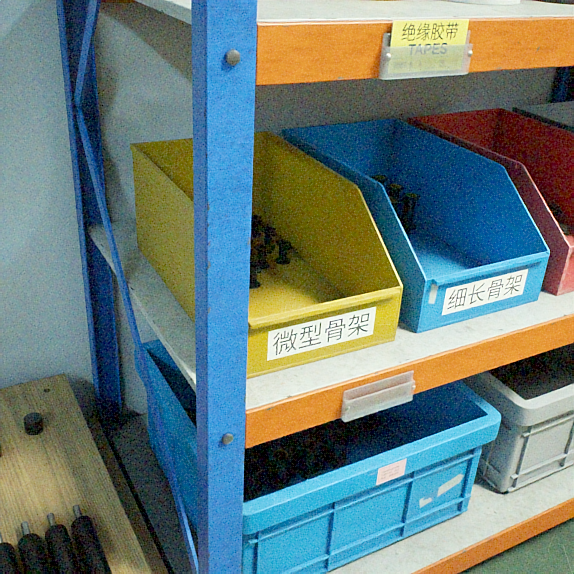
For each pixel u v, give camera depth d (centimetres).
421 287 80.0
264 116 112.0
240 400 67.0
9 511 85.8
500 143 122.3
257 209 105.3
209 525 72.7
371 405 77.0
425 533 104.9
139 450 117.1
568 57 68.2
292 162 94.9
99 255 107.6
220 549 75.3
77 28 91.7
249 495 105.3
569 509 113.8
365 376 74.7
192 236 76.4
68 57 92.8
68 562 76.9
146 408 126.4
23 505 86.8
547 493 113.7
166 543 100.5
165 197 82.7
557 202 114.1
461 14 61.4
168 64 100.7
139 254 96.7
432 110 128.4
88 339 114.2
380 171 114.0
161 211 85.2
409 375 78.0
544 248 88.5
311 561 94.0
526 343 86.6
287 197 98.1
